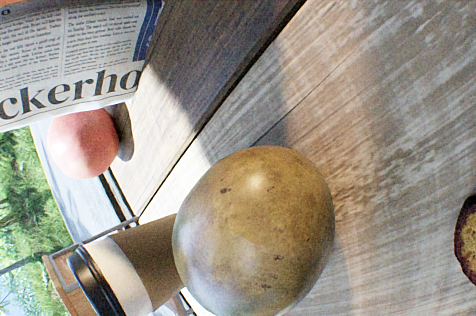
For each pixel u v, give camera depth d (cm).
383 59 10.3
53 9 13.5
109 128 26.9
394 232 12.0
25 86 15.7
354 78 11.5
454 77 8.4
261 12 13.5
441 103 9.1
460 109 8.6
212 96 17.9
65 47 15.6
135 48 20.5
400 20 9.2
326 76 12.4
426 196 10.5
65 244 771.4
